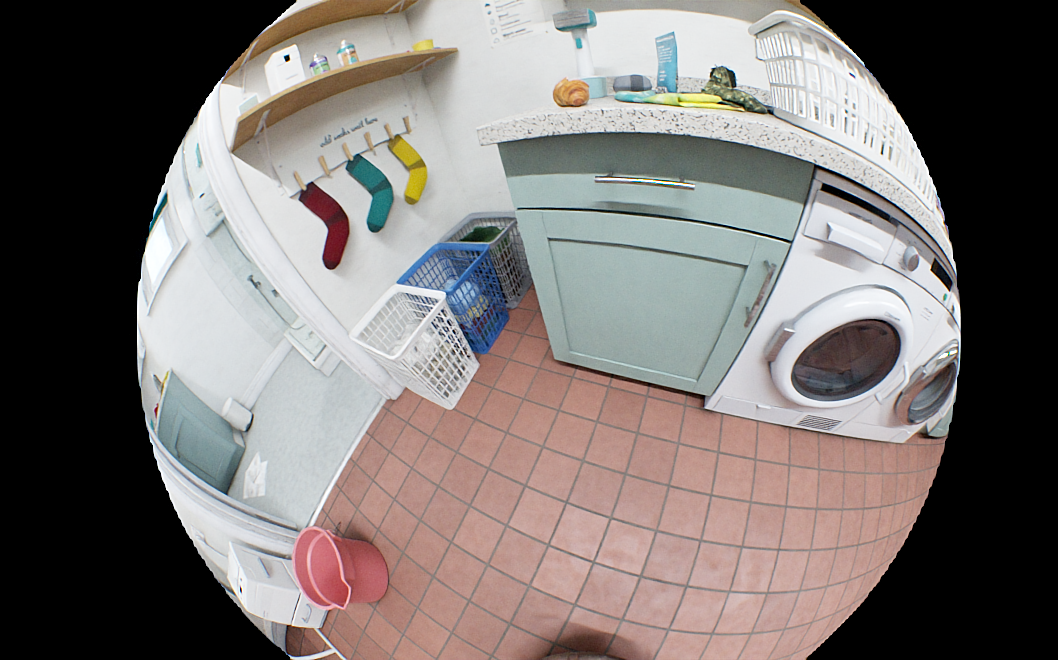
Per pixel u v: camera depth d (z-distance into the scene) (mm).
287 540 563
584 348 897
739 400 740
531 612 540
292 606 310
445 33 616
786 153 230
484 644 464
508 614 539
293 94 302
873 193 186
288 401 1259
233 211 369
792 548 459
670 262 525
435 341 971
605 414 945
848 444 583
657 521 670
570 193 492
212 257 851
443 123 983
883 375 340
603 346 846
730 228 407
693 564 551
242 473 902
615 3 418
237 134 231
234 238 998
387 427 1050
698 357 699
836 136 187
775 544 496
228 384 1091
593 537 678
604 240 547
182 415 513
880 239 218
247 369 1262
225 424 985
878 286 276
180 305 624
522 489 816
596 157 415
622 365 869
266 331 1404
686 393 929
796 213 312
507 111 867
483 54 683
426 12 525
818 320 383
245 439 1089
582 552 652
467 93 838
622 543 649
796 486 589
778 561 453
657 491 732
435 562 666
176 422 440
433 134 988
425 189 1060
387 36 540
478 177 1174
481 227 1296
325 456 977
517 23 555
